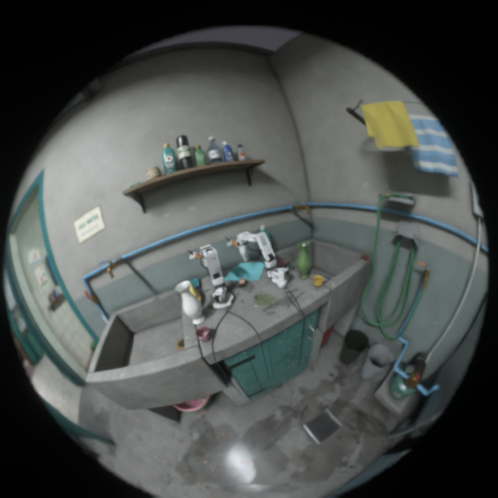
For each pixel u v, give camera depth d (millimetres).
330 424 488
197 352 444
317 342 818
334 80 253
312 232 1255
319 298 578
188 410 652
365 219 731
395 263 589
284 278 690
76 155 284
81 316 633
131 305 804
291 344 660
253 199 944
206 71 365
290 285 699
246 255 915
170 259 856
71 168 305
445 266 255
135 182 607
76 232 498
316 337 779
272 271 734
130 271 765
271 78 534
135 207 662
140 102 346
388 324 710
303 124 754
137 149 525
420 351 399
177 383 431
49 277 720
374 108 163
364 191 653
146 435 454
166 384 412
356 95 249
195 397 507
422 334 411
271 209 985
